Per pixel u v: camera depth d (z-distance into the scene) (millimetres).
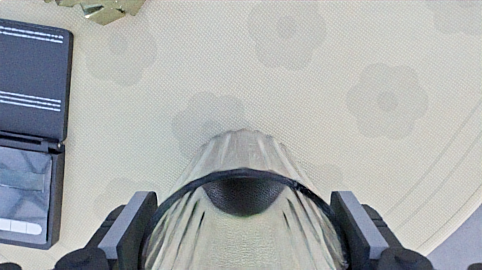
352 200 116
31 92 191
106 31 187
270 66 189
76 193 203
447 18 185
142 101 193
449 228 205
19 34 185
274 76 190
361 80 190
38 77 189
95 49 188
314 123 195
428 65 189
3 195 191
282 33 186
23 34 185
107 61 189
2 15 186
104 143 197
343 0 183
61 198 201
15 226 194
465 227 206
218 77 191
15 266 83
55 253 209
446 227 205
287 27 186
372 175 200
